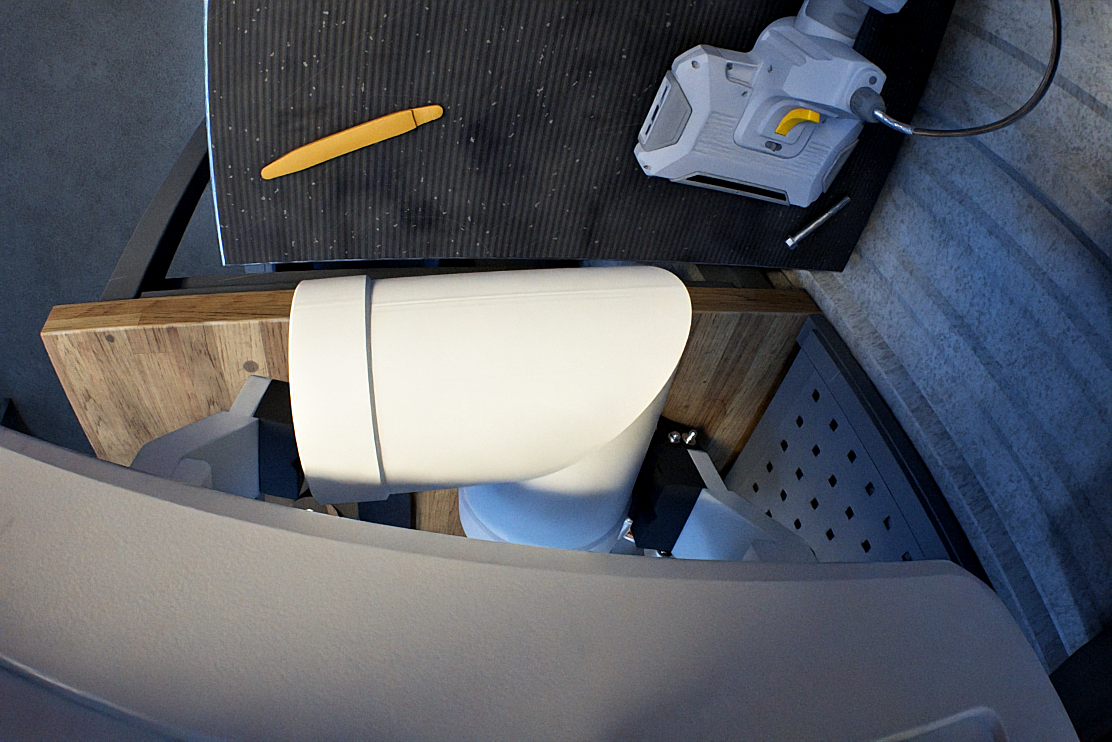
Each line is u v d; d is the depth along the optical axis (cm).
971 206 41.6
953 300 45.1
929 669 7.3
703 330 57.0
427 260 119.6
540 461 9.9
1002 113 35.3
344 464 8.7
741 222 48.8
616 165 42.6
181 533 6.2
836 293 59.2
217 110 31.7
